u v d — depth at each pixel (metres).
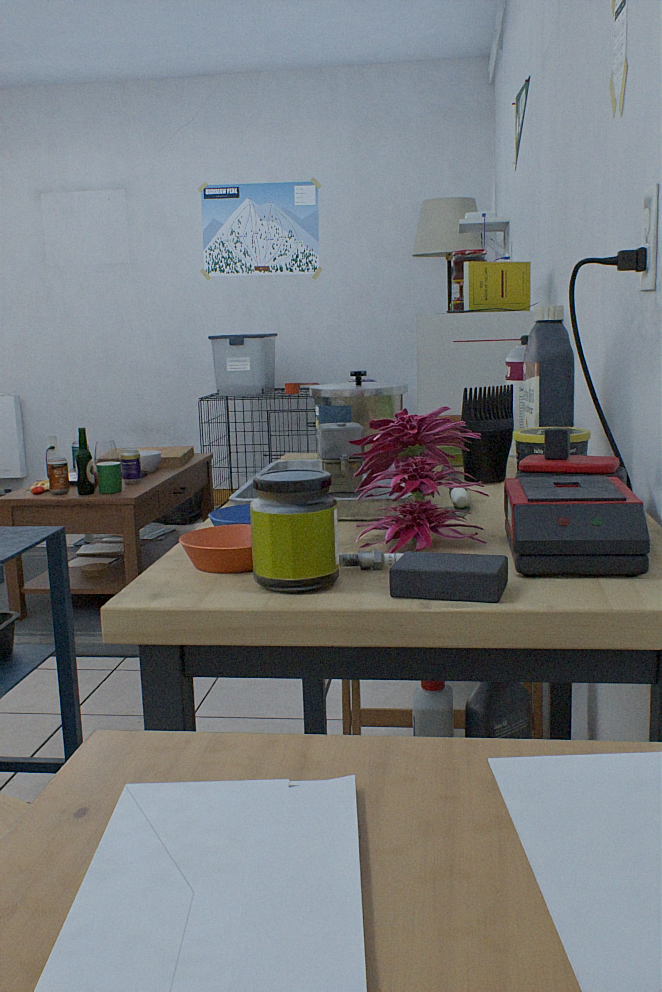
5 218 5.137
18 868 0.382
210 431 5.208
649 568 0.834
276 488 0.776
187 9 3.857
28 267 5.169
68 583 1.860
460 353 1.972
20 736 2.344
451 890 0.358
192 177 4.975
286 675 0.794
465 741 0.483
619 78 1.281
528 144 2.763
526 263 2.223
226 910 0.342
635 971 0.308
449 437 0.959
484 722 1.451
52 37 4.166
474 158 4.787
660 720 0.756
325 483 0.789
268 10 3.903
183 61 4.612
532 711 2.091
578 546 0.802
